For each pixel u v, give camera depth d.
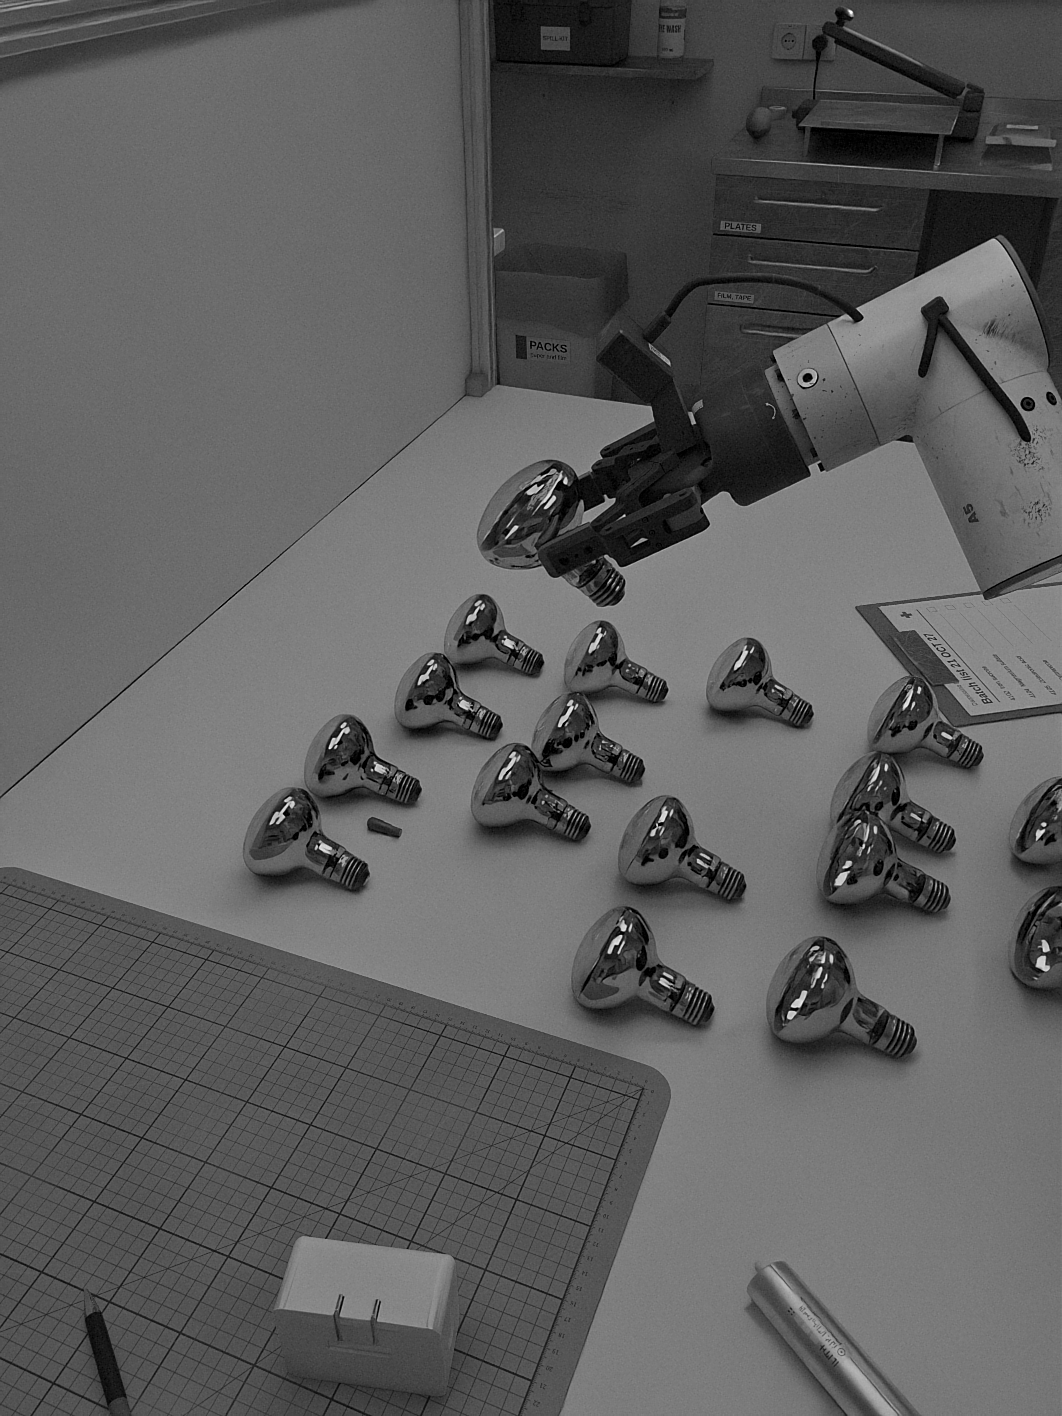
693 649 1.286
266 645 1.301
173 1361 0.689
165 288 1.163
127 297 1.116
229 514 1.345
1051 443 0.648
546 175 3.628
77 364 1.074
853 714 1.189
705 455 0.718
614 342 0.686
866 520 1.523
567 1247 0.742
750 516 1.535
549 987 0.912
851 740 1.155
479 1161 0.791
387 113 1.479
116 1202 0.769
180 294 1.186
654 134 3.460
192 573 1.304
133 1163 0.792
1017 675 1.233
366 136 1.445
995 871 1.008
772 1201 0.768
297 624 1.335
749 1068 0.850
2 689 1.073
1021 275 0.647
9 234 0.972
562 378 3.616
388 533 1.507
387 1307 0.637
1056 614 1.328
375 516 1.545
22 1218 0.761
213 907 0.983
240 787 1.107
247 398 1.330
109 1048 0.867
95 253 1.066
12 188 0.965
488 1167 0.787
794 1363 0.687
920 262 2.970
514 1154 0.794
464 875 1.011
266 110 1.252
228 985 0.914
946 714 1.182
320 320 1.437
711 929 0.958
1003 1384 0.676
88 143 1.030
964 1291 0.719
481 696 1.220
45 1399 0.673
